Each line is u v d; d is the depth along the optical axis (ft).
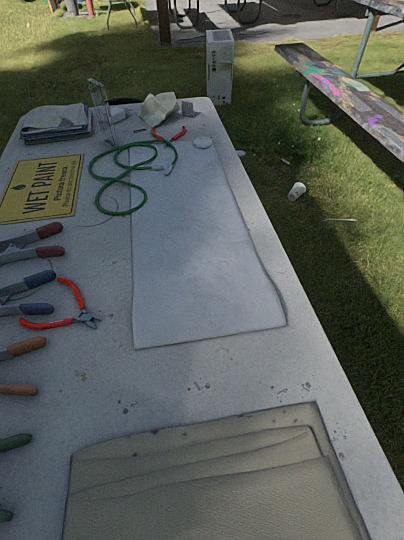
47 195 2.184
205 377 1.298
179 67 11.252
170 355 1.368
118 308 1.541
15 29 15.601
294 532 0.936
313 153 7.153
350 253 4.912
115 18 16.762
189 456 1.081
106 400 1.248
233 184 2.216
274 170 6.683
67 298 1.591
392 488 1.031
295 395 1.239
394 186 6.078
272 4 18.501
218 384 1.277
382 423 3.365
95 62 12.190
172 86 10.084
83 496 1.014
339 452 1.104
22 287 1.602
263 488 1.008
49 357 1.378
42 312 1.506
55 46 13.370
